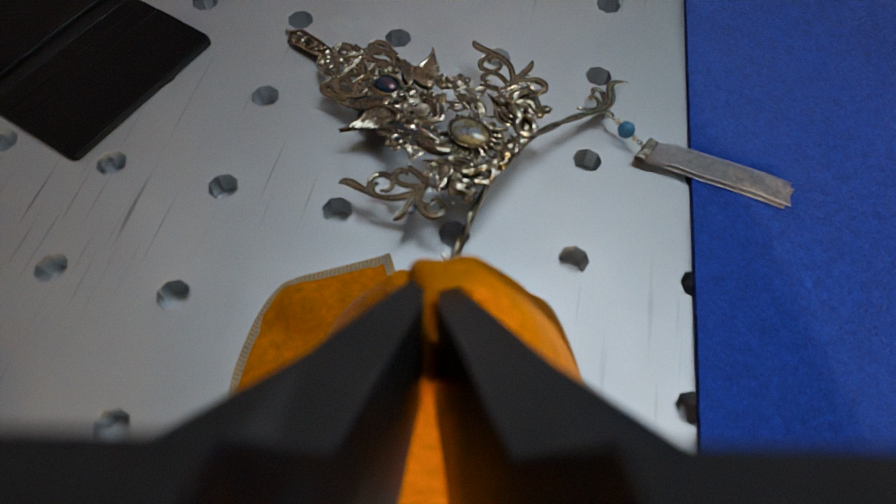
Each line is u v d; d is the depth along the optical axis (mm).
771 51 300
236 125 270
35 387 214
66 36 285
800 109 284
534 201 258
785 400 220
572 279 242
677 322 236
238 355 223
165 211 249
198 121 270
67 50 282
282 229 247
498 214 255
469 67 291
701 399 219
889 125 281
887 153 274
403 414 80
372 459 63
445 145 244
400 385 76
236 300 232
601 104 274
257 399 57
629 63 297
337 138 269
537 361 68
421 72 268
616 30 307
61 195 250
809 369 226
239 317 229
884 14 316
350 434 53
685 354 230
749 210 257
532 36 303
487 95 284
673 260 248
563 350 158
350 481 55
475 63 293
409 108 259
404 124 256
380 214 252
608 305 238
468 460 68
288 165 261
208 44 289
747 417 217
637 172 268
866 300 240
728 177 262
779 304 237
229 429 51
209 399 215
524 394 60
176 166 259
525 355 70
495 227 252
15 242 239
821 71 295
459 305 87
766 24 309
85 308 228
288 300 225
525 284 240
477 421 62
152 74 276
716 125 277
